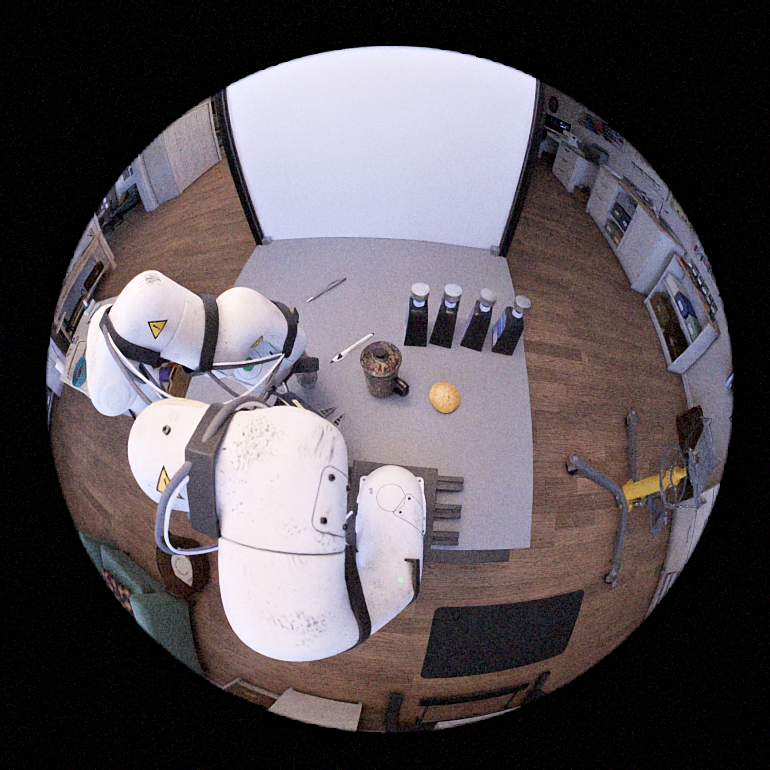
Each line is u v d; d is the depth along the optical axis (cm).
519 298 61.2
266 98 40.5
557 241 222.3
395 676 89.8
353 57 28.5
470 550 55.5
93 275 196.2
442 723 46.3
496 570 116.4
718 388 98.9
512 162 60.2
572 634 90.4
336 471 15.9
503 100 39.3
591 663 67.5
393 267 89.5
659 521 91.8
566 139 254.0
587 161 220.9
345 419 68.3
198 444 12.6
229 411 14.6
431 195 77.8
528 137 49.7
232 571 11.4
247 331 30.4
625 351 169.9
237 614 10.3
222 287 195.2
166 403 14.6
